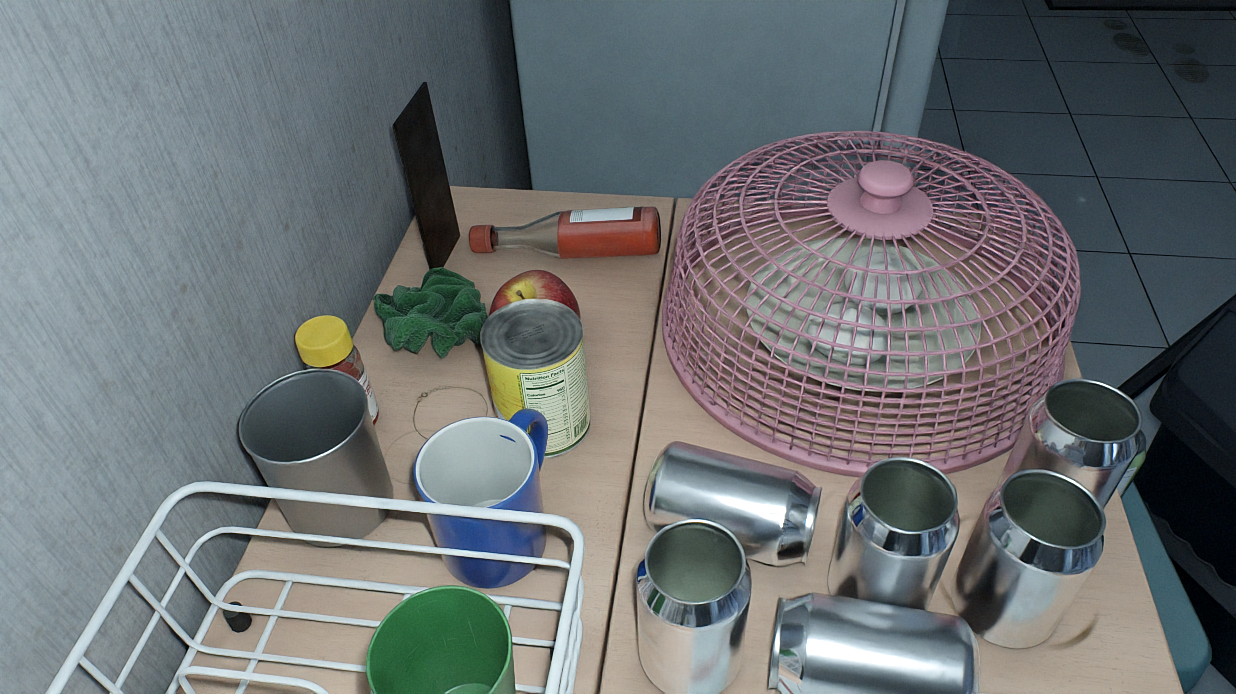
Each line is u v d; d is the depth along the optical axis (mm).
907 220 687
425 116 796
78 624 511
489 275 862
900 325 784
